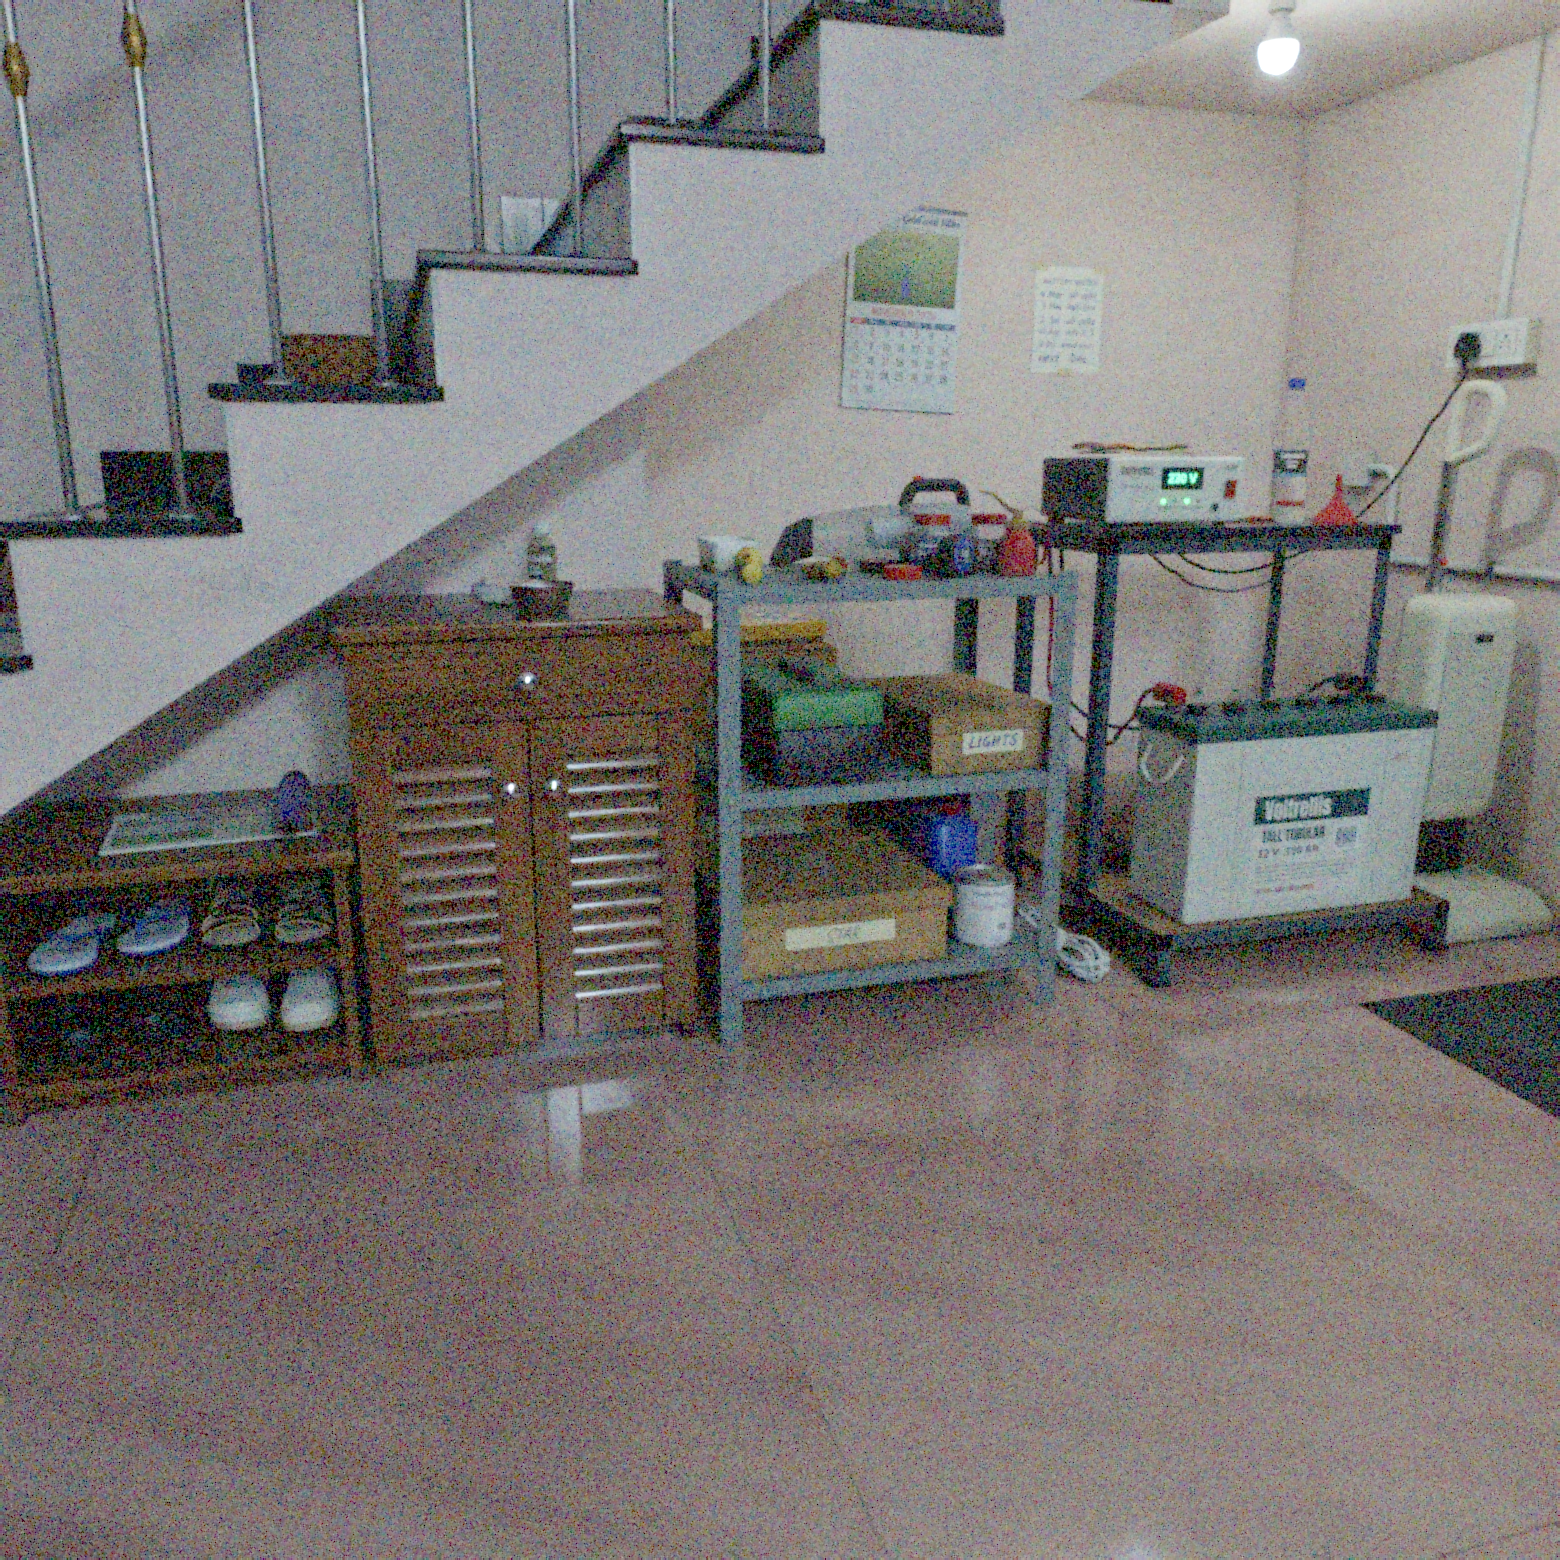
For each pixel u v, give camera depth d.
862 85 1.787
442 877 1.904
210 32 2.436
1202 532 2.404
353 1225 1.599
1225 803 2.292
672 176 1.743
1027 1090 1.940
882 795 2.064
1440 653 2.520
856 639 3.097
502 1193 1.668
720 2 2.680
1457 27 2.439
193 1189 1.676
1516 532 2.619
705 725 2.581
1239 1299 1.462
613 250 1.880
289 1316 1.431
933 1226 1.599
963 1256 1.539
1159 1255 1.542
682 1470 1.216
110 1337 1.396
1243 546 2.450
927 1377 1.338
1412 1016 2.187
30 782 1.690
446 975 1.956
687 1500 1.181
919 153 1.831
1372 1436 1.259
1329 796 2.354
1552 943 2.523
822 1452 1.238
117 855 1.816
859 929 2.127
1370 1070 2.004
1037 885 2.856
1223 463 2.442
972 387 3.033
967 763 2.123
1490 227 2.630
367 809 1.848
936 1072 1.995
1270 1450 1.241
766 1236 1.578
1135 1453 1.237
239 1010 1.972
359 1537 1.140
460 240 2.644
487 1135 1.809
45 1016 1.973
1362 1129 1.830
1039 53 1.847
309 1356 1.368
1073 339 3.075
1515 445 2.607
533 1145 1.784
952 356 2.993
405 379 2.663
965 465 3.073
